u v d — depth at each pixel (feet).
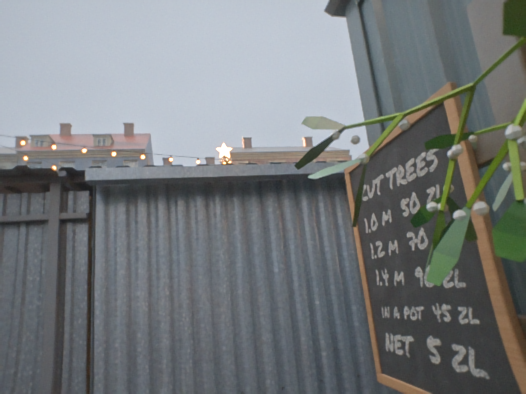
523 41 0.673
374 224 2.257
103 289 5.848
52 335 5.548
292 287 6.442
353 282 6.615
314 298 6.459
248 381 5.879
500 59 0.689
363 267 2.400
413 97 2.906
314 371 6.097
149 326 5.845
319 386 6.090
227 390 5.797
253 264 6.424
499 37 1.272
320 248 6.721
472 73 2.308
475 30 1.365
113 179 5.874
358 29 3.552
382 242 2.175
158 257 6.140
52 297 5.683
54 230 5.942
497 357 1.401
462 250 1.544
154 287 6.035
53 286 5.726
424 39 2.663
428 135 1.729
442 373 1.700
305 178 6.795
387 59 3.186
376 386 6.258
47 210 6.123
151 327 5.868
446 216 1.632
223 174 6.225
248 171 6.321
